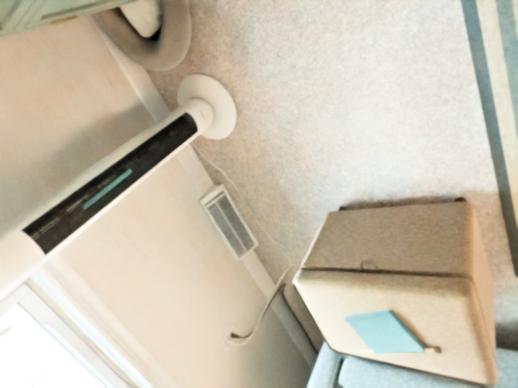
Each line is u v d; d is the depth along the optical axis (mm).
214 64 1175
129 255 1217
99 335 1076
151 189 1325
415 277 816
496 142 874
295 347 1933
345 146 1112
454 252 826
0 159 950
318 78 1019
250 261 1704
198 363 1390
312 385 1255
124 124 1269
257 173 1390
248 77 1139
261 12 984
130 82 1308
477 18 745
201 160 1516
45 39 1085
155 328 1259
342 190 1226
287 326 1882
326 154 1168
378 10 835
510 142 858
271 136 1240
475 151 918
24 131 1005
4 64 987
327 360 1311
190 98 1268
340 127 1080
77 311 1026
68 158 1094
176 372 1304
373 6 835
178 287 1363
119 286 1172
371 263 925
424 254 865
